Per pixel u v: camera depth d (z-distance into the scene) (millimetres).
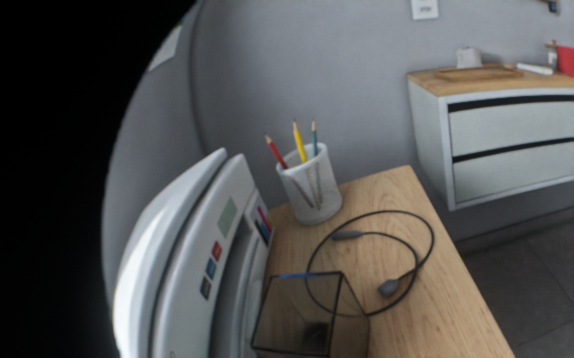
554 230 1448
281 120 715
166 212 170
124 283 89
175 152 423
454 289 298
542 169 784
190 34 225
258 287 262
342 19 574
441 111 585
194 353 121
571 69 708
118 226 131
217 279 198
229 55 461
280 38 527
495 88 584
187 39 226
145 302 85
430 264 326
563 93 639
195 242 169
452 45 753
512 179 772
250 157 738
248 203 309
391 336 261
